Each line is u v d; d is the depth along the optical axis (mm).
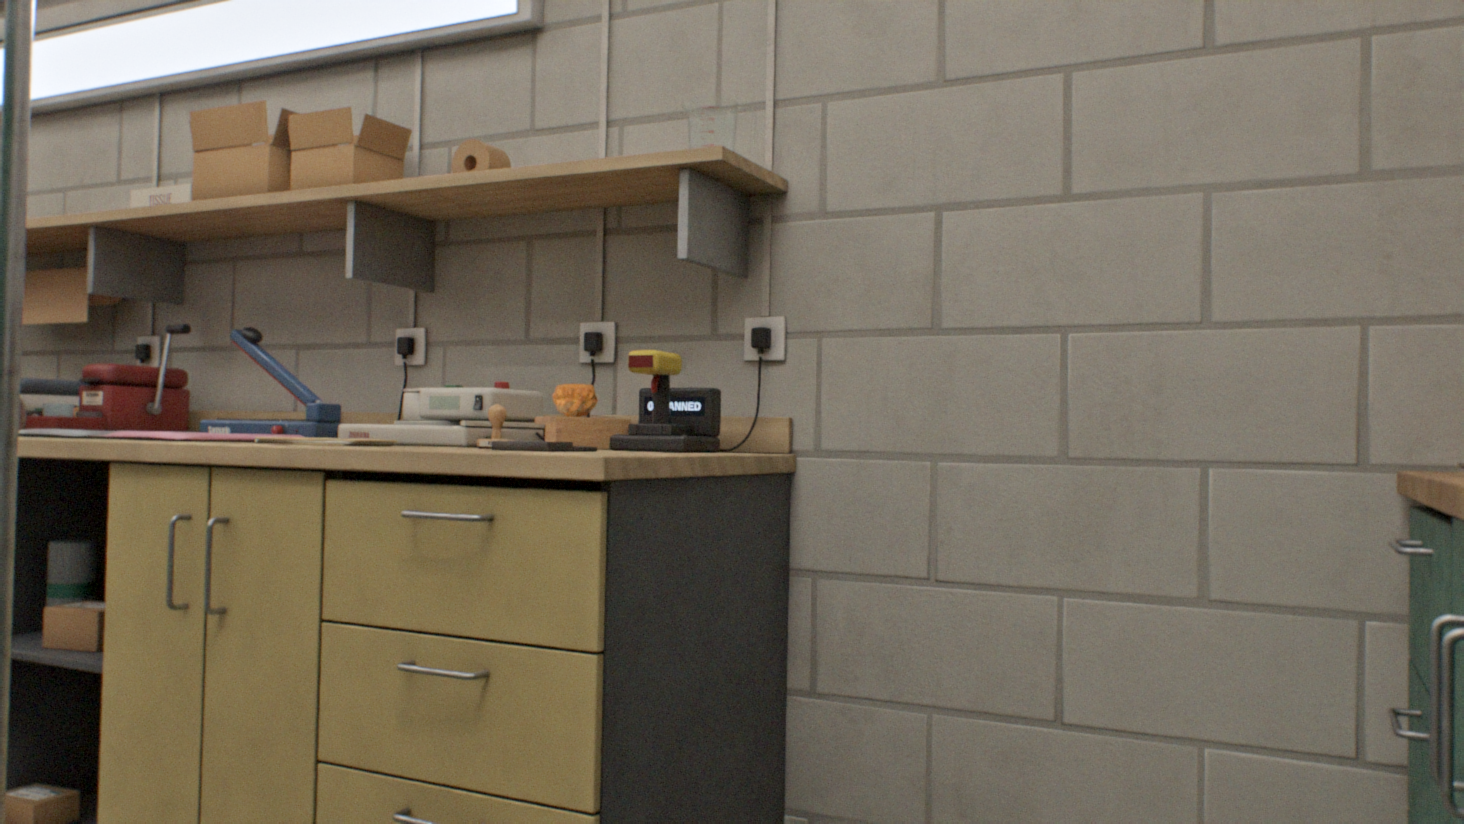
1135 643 1896
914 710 2060
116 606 2022
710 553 1876
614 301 2367
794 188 2196
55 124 3198
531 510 1635
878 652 2091
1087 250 1951
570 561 1603
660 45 2337
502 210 2430
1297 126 1815
